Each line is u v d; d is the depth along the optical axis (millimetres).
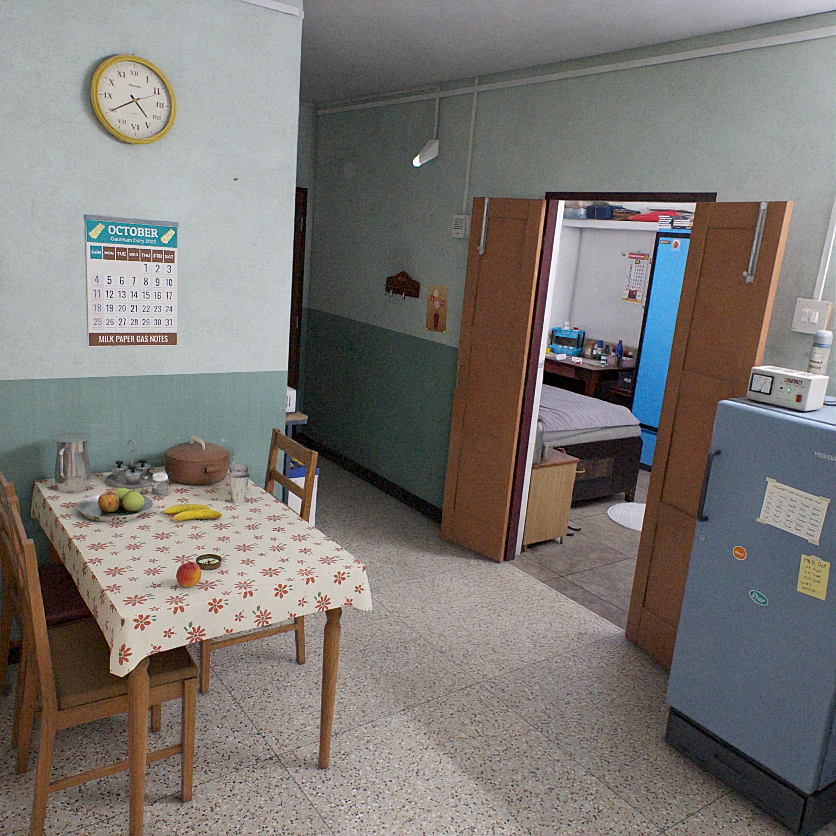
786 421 2398
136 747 2179
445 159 4630
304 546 2545
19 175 2694
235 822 2369
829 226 2839
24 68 2631
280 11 3072
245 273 3250
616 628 3771
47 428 2942
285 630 3136
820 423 2342
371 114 5245
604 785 2671
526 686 3211
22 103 2651
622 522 5206
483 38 3535
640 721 3048
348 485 5505
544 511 4604
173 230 3033
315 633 3478
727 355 3085
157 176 2955
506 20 3220
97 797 2426
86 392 2992
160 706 2723
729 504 2576
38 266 2793
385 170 5156
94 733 2712
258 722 2836
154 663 2332
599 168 3688
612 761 2798
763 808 2612
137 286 3004
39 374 2880
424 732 2859
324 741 2594
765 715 2530
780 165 2982
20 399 2864
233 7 2973
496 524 4372
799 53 2901
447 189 4634
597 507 5506
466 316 4341
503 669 3321
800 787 2455
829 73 2820
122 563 2316
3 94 2614
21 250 2751
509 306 4146
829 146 2833
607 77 3617
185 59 2916
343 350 5775
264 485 3548
